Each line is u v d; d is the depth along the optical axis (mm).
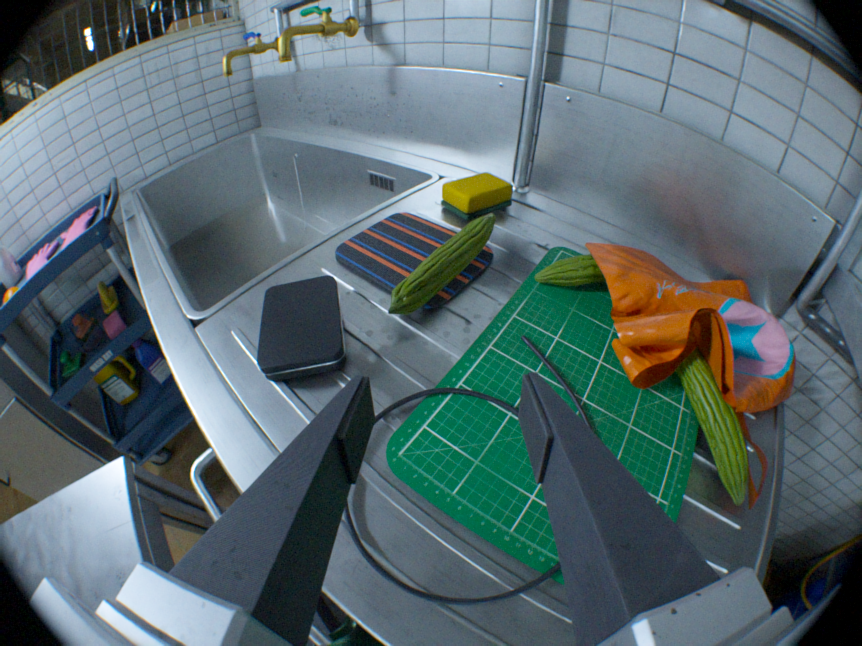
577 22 313
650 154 361
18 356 346
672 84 288
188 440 1007
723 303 249
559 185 495
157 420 808
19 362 348
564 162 463
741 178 278
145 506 200
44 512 129
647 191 397
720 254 358
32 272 380
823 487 295
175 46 587
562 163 467
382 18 489
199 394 256
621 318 280
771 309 323
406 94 568
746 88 211
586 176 453
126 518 167
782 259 279
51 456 475
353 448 85
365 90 622
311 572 52
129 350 959
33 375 394
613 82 345
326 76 660
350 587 160
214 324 323
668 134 324
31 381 462
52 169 450
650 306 283
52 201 495
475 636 136
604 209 465
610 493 51
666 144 335
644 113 330
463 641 134
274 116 910
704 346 241
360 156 677
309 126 827
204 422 237
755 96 207
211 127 876
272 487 57
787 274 280
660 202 391
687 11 199
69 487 164
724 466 178
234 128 951
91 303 728
